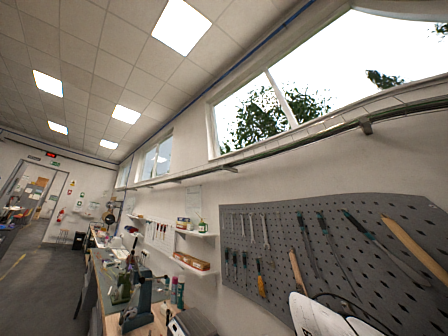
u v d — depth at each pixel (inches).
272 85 56.81
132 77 94.00
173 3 57.30
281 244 29.61
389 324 17.97
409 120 21.73
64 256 136.48
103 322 35.07
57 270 107.90
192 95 103.90
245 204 42.36
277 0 51.31
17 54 80.79
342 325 13.06
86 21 64.70
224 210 47.79
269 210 35.65
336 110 30.98
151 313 36.36
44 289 85.39
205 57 78.05
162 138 138.98
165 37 70.38
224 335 31.81
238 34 65.77
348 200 23.31
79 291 87.71
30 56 82.14
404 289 17.75
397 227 18.19
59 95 114.61
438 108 19.37
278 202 34.61
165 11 60.23
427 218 17.84
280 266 27.74
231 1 54.40
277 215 33.31
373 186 22.27
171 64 83.65
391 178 21.15
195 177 71.09
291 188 34.64
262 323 27.28
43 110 137.48
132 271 40.63
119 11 60.97
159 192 96.04
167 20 63.45
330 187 27.47
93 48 77.43
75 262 128.33
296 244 27.24
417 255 17.03
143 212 104.67
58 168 205.85
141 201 115.72
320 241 24.28
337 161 28.10
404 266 17.71
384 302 18.34
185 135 96.12
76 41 73.86
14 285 86.88
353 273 20.26
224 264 38.67
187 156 84.55
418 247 17.12
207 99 89.66
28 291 82.94
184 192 73.59
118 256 82.19
